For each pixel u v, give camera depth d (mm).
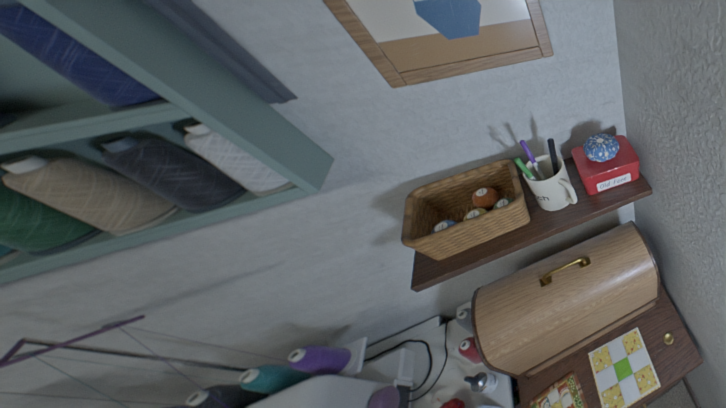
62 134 263
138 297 448
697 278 614
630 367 756
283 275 537
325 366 550
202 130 327
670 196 585
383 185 517
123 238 332
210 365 480
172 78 281
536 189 511
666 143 504
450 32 407
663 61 406
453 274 479
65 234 322
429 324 811
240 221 447
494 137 559
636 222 1023
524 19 441
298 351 521
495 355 578
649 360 767
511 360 612
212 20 308
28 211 304
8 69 270
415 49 401
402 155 498
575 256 694
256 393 533
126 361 503
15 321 396
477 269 794
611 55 564
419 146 502
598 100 619
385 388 592
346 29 352
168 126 342
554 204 547
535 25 449
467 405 678
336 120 421
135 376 528
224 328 550
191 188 345
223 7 308
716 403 879
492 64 457
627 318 814
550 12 463
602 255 690
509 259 834
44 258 311
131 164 310
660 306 872
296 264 535
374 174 497
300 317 617
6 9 227
